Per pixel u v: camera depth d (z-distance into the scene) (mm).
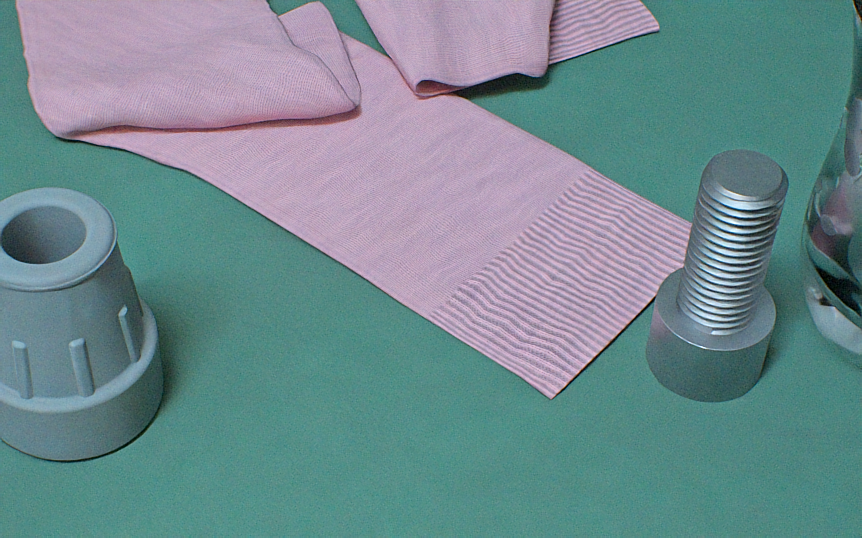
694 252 391
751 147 482
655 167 475
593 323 428
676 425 408
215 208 458
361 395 412
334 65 492
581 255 446
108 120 466
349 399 411
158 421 404
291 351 421
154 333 396
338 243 445
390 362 420
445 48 490
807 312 436
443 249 445
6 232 372
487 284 437
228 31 492
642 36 518
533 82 500
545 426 407
